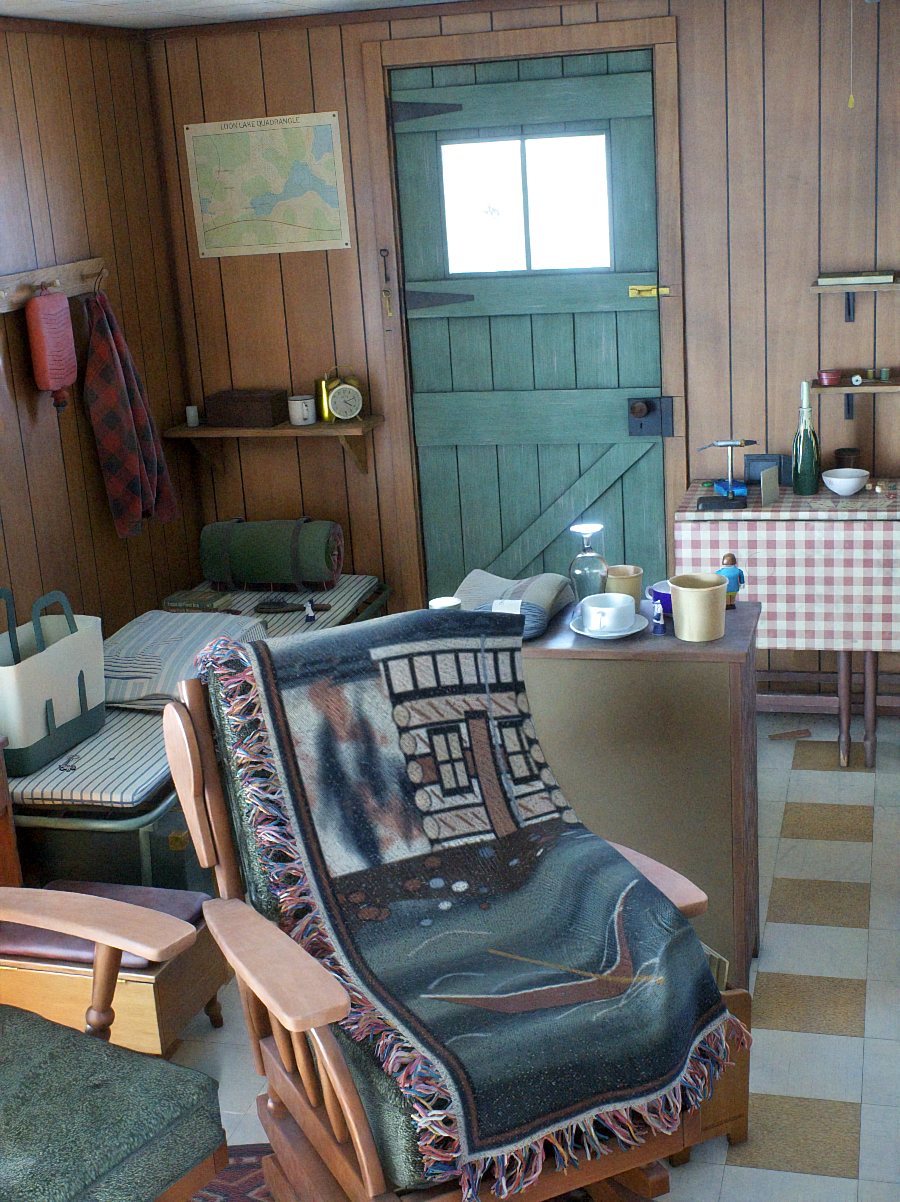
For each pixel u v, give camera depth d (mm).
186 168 4983
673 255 4660
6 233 4158
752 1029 3275
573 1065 2316
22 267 4235
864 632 4377
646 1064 2356
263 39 4806
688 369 4759
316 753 2734
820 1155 2870
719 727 3129
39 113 4310
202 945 3290
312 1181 2600
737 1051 2507
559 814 2850
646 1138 2419
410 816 2754
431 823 2761
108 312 4520
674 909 2441
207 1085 2382
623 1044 2344
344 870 2681
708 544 4420
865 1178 2801
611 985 2470
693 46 4498
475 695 2892
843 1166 2836
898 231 4498
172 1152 2319
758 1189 2791
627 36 4521
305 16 4743
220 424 5013
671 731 3158
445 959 2586
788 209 4557
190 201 5011
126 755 3718
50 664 3642
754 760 3403
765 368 4700
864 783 4421
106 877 3733
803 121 4480
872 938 3600
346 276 4949
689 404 4788
